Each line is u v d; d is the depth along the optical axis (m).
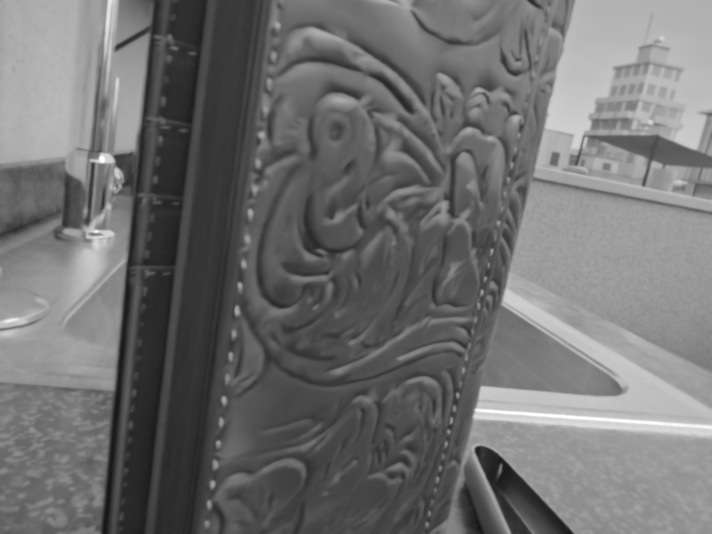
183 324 0.097
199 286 0.093
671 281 1.983
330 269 0.099
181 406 0.097
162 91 0.092
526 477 0.236
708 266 2.000
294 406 0.102
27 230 0.492
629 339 0.517
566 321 0.544
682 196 1.886
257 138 0.081
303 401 0.103
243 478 0.098
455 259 0.125
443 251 0.121
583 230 1.863
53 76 0.600
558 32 0.133
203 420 0.091
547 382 0.471
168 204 0.097
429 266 0.119
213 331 0.088
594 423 0.303
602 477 0.248
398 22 0.094
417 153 0.106
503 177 0.130
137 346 0.100
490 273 0.137
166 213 0.097
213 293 0.090
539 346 0.493
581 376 0.431
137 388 0.103
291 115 0.084
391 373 0.120
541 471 0.243
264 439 0.099
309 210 0.092
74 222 0.495
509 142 0.127
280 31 0.079
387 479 0.130
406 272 0.114
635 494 0.238
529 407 0.302
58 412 0.220
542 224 1.827
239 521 0.100
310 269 0.095
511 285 0.685
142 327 0.100
